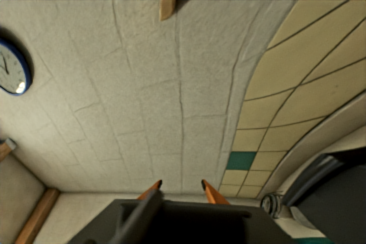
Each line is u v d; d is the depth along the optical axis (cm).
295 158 35.7
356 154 14.4
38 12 30.0
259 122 33.4
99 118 57.4
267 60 24.4
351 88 25.3
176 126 48.4
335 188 15.7
